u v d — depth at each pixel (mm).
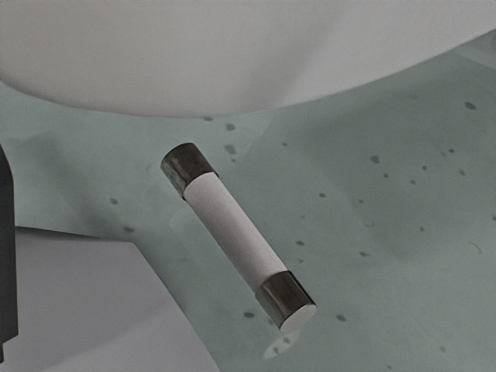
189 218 207
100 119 215
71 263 124
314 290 207
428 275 218
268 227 212
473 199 237
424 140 243
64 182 203
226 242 185
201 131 222
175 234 204
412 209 229
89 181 205
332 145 233
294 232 214
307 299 180
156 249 200
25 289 119
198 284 199
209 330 193
